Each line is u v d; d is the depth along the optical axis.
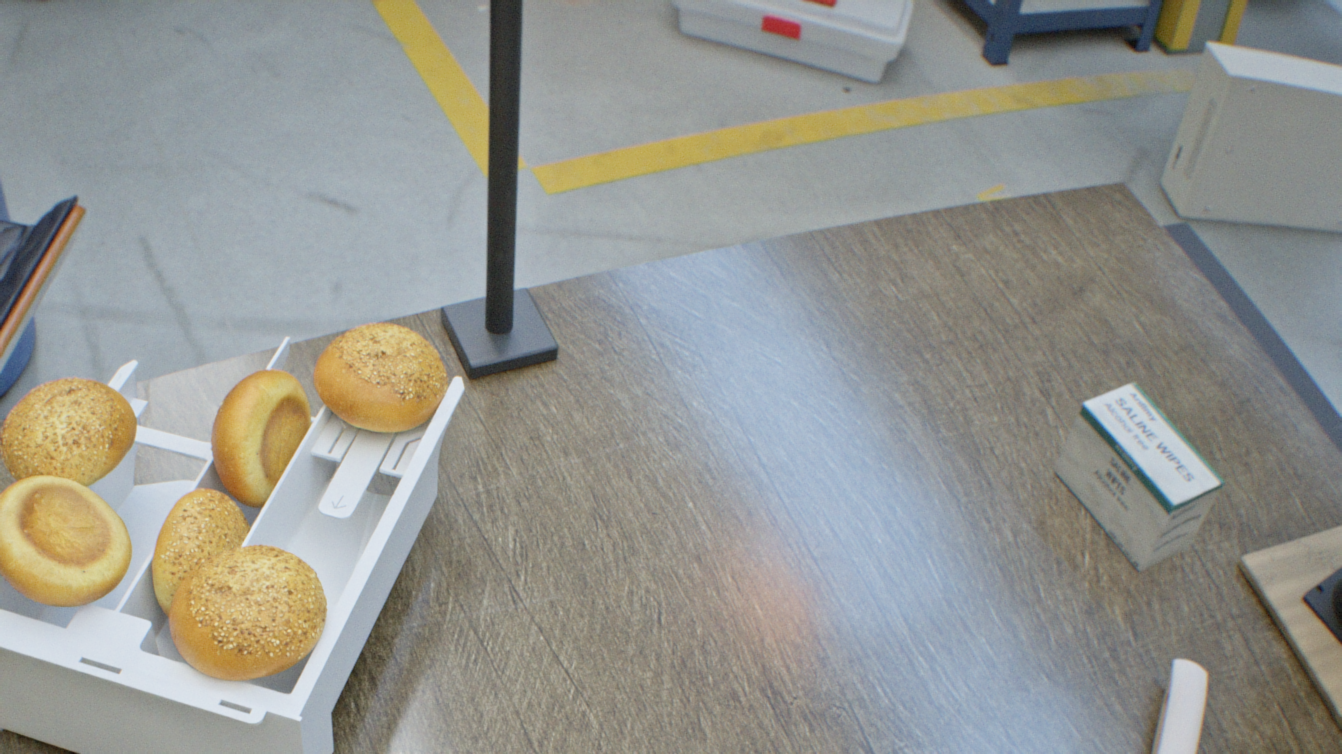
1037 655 0.858
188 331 2.272
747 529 0.907
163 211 2.420
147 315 2.294
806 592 0.883
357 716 0.847
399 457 0.940
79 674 0.766
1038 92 2.590
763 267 1.024
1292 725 0.830
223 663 0.733
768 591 0.884
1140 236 1.050
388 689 0.855
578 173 2.443
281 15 2.714
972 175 2.451
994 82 2.602
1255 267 2.352
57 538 0.765
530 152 2.475
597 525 0.910
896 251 1.034
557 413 0.956
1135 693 0.843
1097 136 2.526
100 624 0.767
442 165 2.460
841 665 0.857
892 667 0.855
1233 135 2.237
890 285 1.015
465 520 0.914
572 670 0.859
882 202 2.408
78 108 2.583
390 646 0.870
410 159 2.471
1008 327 0.995
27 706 0.811
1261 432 0.948
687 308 1.003
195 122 2.544
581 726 0.840
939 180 2.441
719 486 0.924
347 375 0.831
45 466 0.792
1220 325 1.002
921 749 0.828
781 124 2.514
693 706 0.845
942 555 0.895
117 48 2.678
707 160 2.460
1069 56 2.664
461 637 0.872
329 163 2.471
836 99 2.558
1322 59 2.753
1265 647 0.858
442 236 2.367
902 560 0.894
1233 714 0.835
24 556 0.751
